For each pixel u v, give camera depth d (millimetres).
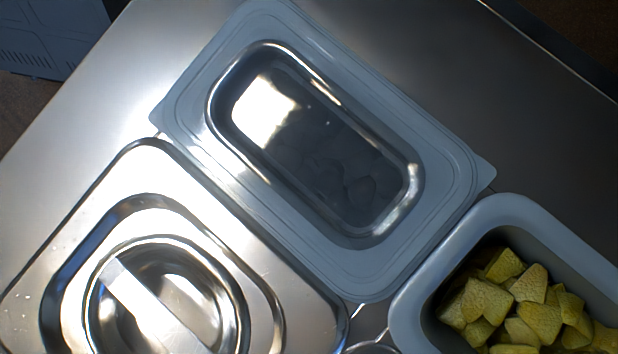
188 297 348
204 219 324
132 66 348
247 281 325
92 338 336
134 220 340
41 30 1382
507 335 356
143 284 332
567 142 305
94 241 339
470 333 338
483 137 309
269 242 318
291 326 311
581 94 312
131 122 345
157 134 343
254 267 317
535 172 303
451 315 338
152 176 331
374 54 323
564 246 294
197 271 343
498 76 315
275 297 314
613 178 299
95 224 335
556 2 1774
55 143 353
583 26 1753
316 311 309
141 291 331
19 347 337
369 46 323
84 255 341
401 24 323
